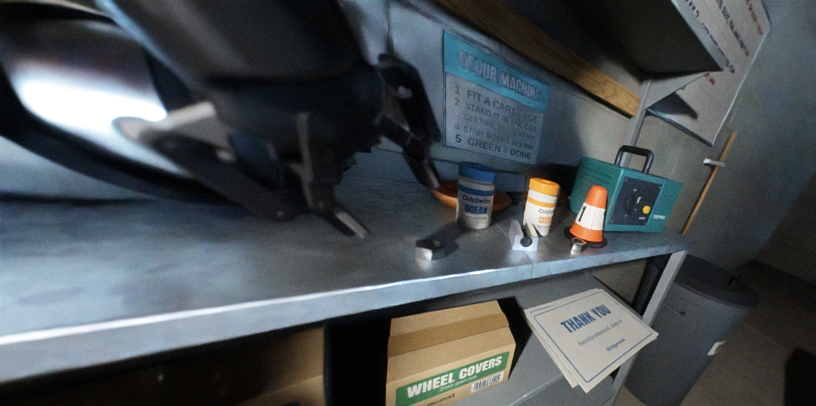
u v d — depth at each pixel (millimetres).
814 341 2263
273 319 204
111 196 240
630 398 1194
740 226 2786
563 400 951
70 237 211
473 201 388
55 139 188
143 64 220
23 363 152
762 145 1973
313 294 212
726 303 891
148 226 241
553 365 641
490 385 545
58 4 212
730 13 997
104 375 282
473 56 541
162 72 221
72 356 160
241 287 204
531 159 729
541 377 601
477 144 618
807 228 4083
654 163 1161
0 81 172
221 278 207
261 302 196
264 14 111
